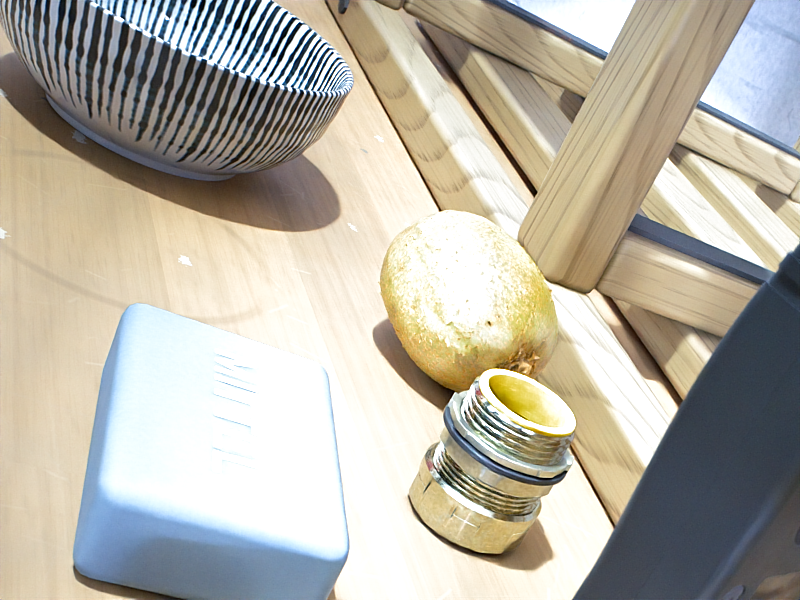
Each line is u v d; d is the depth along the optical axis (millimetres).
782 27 872
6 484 211
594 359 346
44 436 227
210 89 319
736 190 679
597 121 364
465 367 313
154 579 204
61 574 201
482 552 272
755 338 141
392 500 273
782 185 738
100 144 343
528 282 317
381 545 256
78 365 251
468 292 307
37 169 312
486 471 259
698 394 146
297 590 213
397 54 521
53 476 219
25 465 218
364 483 272
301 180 403
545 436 259
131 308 240
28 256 275
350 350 322
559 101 685
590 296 465
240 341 249
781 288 138
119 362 223
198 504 199
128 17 386
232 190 367
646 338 436
